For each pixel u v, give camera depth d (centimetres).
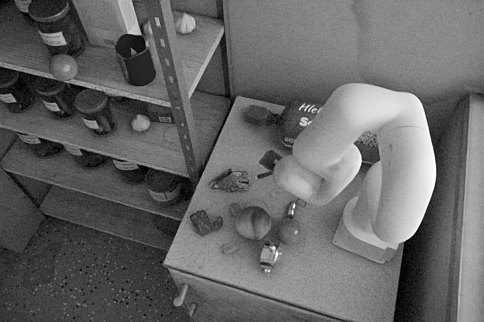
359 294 103.0
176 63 91.1
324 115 73.5
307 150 79.0
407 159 66.5
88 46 112.0
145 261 196.4
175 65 90.8
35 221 203.0
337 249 109.1
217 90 143.2
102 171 167.0
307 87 129.8
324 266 106.8
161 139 134.2
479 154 102.7
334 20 108.3
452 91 115.0
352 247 107.4
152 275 192.9
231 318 130.5
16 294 188.8
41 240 202.3
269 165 98.1
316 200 88.1
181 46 111.7
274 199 116.9
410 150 66.9
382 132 71.7
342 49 114.7
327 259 107.7
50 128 136.8
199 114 139.4
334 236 110.4
